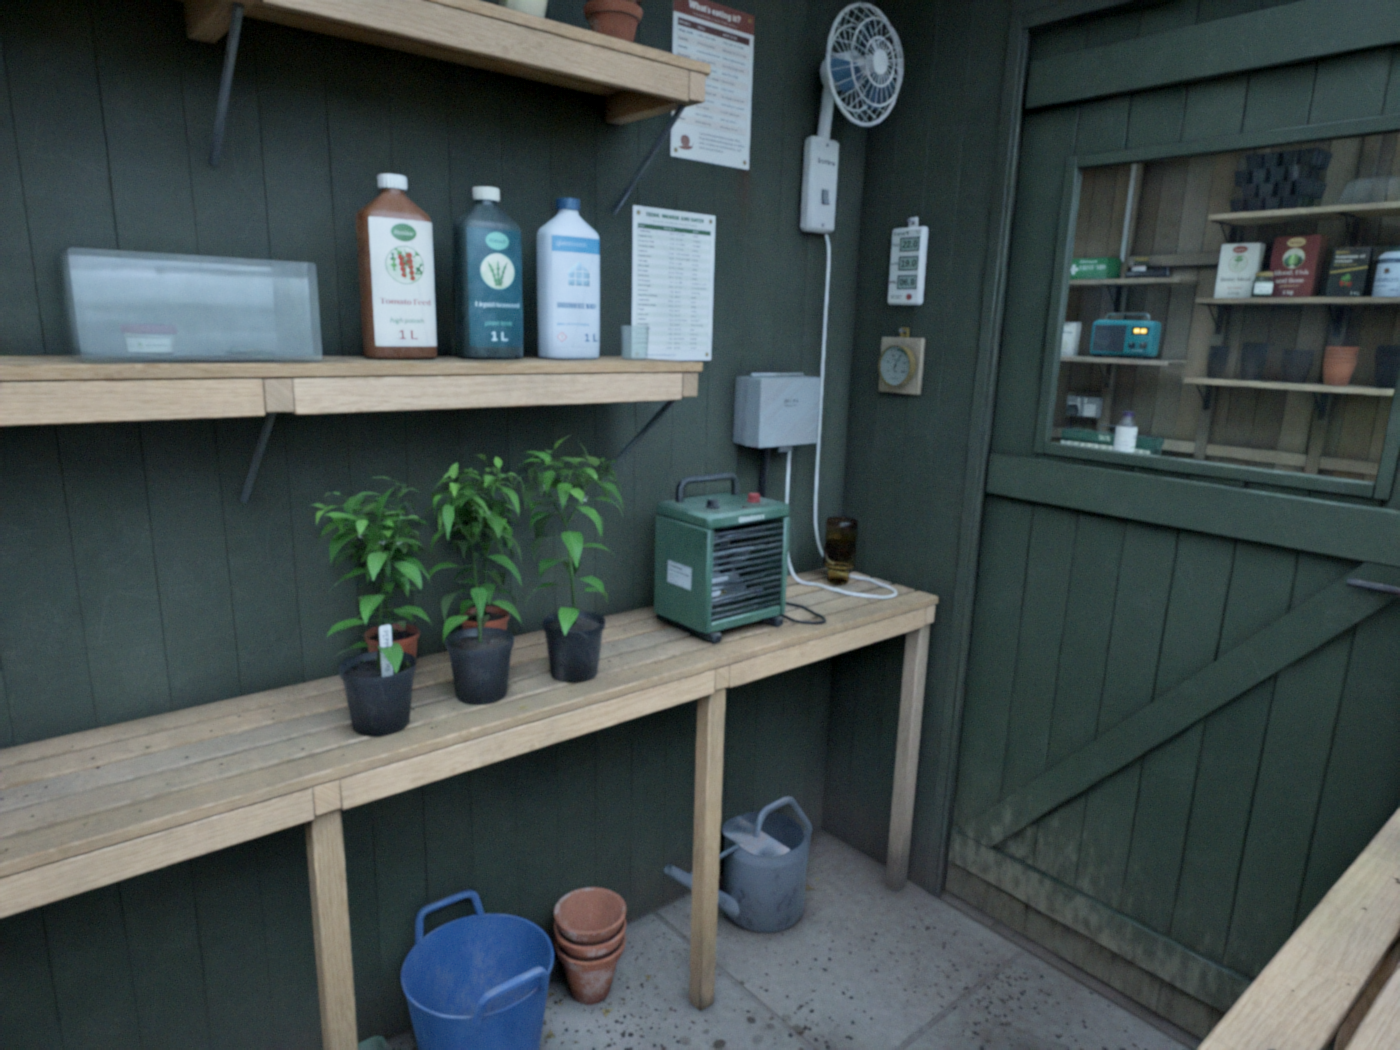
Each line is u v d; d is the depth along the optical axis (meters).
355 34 1.312
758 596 1.874
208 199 1.264
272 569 1.417
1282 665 1.561
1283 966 0.699
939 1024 1.801
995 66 1.820
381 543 1.247
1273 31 1.453
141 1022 1.421
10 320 1.149
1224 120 1.541
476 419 1.593
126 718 1.324
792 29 1.886
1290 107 1.465
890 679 2.239
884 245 2.088
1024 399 1.896
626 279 1.740
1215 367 3.388
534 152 1.566
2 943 1.277
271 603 1.426
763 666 1.720
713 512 1.678
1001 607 2.003
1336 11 1.386
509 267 1.405
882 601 2.015
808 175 1.962
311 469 1.426
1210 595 1.656
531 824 1.846
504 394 1.343
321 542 1.458
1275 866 1.627
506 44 1.242
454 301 1.525
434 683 1.498
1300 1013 0.650
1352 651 1.493
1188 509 1.648
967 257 1.924
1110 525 1.786
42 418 0.987
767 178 1.921
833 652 1.852
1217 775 1.686
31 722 1.248
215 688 1.396
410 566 1.268
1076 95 1.712
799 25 1.896
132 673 1.318
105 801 1.105
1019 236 1.859
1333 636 1.496
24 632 1.223
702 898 1.757
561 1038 1.739
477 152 1.501
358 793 1.230
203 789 1.139
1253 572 1.594
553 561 1.467
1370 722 1.485
